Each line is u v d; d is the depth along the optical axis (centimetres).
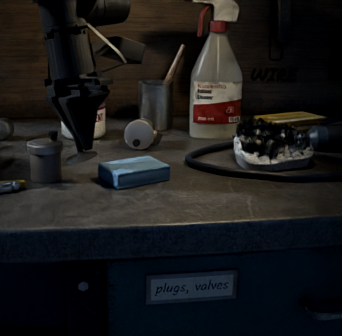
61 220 57.1
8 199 62.9
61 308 126.5
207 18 109.2
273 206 62.4
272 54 113.5
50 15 61.7
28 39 105.0
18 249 54.8
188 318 61.7
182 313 61.4
